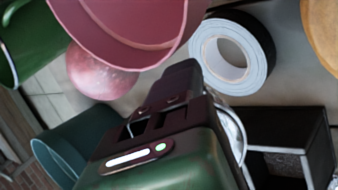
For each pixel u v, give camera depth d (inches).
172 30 7.69
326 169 9.67
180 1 8.75
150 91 5.09
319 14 6.59
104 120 16.42
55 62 18.07
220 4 9.68
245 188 3.92
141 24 8.30
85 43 7.91
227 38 9.32
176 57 12.14
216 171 2.59
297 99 10.02
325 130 9.53
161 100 4.28
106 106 17.18
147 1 8.78
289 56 9.31
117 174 2.79
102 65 11.19
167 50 7.17
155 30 8.04
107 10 8.35
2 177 130.79
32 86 114.34
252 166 10.52
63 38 14.09
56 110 113.03
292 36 8.87
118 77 11.55
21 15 12.36
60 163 17.88
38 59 13.37
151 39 7.81
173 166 2.60
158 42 7.53
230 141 5.94
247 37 8.90
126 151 3.08
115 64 7.54
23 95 126.12
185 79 4.89
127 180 2.69
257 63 9.21
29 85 115.67
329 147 9.83
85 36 7.99
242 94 10.24
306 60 9.04
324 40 6.87
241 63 10.53
